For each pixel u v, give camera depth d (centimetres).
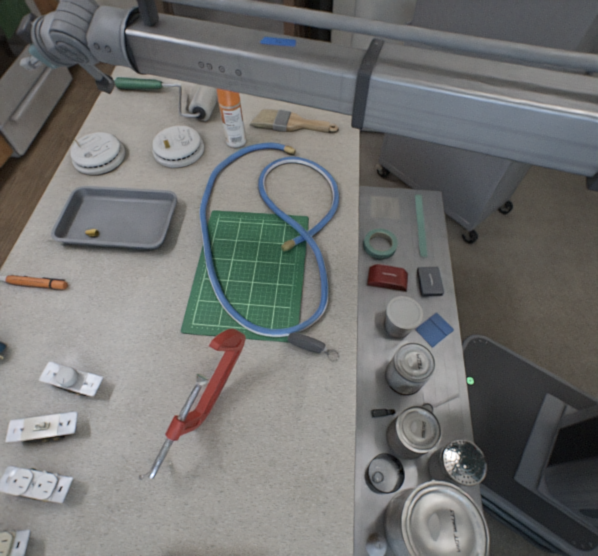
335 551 56.1
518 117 43.2
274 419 65.6
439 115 46.1
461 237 198.2
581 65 40.0
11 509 59.3
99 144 95.4
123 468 62.0
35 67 67.5
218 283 77.7
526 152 46.2
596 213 205.4
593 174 45.7
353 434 64.3
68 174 95.6
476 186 172.4
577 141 43.2
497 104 42.8
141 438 64.3
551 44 120.8
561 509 113.2
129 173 95.5
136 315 75.8
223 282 79.0
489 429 125.2
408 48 47.4
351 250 83.0
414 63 45.8
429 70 45.0
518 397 130.3
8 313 76.3
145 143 101.0
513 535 133.5
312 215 88.0
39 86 230.4
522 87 43.2
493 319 174.8
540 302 178.9
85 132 103.3
